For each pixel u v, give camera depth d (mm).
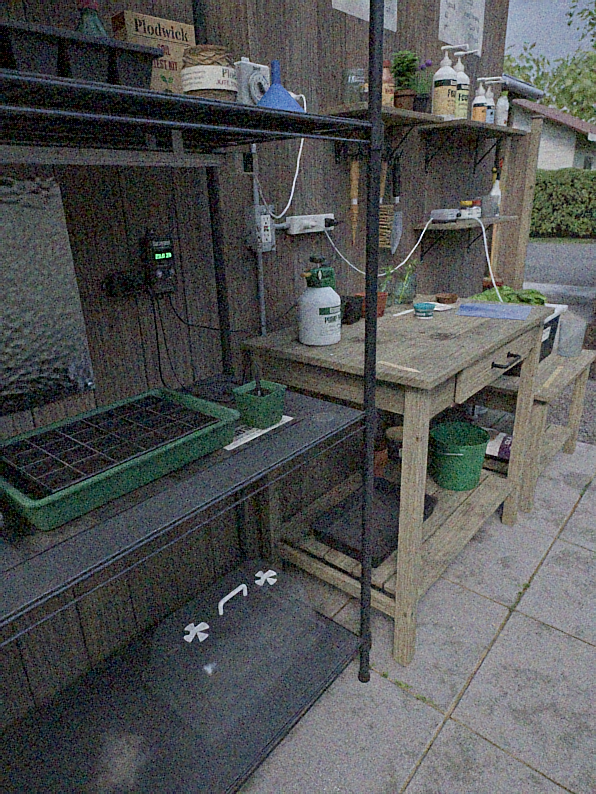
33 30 521
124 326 1205
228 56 752
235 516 1643
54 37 544
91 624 1308
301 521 1783
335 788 1167
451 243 2404
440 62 2008
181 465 905
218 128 681
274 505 1662
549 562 1846
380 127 935
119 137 940
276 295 1575
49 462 831
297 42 1429
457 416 2717
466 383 1311
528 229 6106
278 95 875
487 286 6356
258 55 1336
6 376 1023
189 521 1494
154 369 1293
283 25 1379
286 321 1635
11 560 688
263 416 1031
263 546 1729
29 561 690
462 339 1422
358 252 1855
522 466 1963
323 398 1880
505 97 2316
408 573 1346
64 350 1103
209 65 740
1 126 799
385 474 2074
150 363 1280
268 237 1436
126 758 1083
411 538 1305
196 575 1563
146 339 1257
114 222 1133
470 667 1451
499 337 1429
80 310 1114
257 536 1750
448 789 1156
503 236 6280
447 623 1599
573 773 1178
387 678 1432
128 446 887
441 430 2026
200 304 1361
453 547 1626
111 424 965
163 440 892
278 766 1216
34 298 1035
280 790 1167
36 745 1116
